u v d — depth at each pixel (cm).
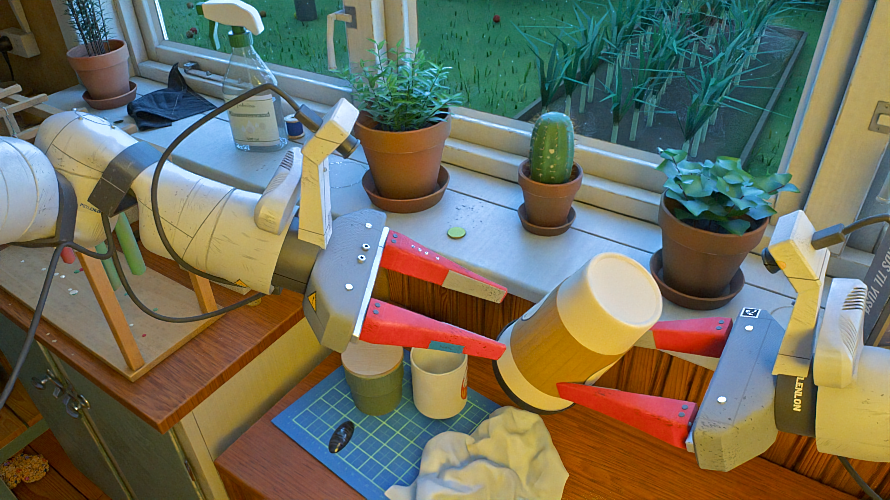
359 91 77.8
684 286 66.5
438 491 67.9
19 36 133.5
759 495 73.8
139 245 109.8
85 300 95.7
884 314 55.4
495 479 71.7
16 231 37.4
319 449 80.8
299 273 47.3
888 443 36.0
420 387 80.6
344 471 78.0
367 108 83.9
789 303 67.3
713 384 42.8
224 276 47.5
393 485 73.1
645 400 44.9
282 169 45.1
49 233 41.1
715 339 48.2
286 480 77.4
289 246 46.9
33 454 167.9
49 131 43.6
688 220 66.6
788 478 75.5
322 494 75.8
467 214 83.3
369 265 48.7
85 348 88.1
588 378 49.7
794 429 40.5
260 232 45.8
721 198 62.2
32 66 144.0
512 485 71.0
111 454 120.6
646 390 86.0
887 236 54.2
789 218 36.6
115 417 97.7
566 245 77.1
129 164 44.3
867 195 66.9
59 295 96.8
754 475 76.1
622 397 46.1
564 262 74.3
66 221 41.6
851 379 34.9
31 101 90.0
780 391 40.3
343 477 77.3
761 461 77.7
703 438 39.9
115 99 115.6
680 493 74.6
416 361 83.8
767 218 61.8
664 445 80.3
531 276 72.3
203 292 89.5
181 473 91.9
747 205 57.8
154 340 88.1
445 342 48.3
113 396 83.1
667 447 80.1
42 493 157.9
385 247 52.6
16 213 36.4
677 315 66.2
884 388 36.1
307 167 42.9
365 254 49.5
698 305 65.9
